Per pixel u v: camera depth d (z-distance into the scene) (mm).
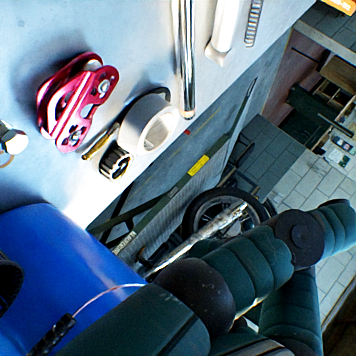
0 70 380
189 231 2492
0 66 376
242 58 923
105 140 615
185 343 74
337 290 4471
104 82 462
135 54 549
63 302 462
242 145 5245
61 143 488
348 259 4620
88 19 430
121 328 73
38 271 481
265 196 4947
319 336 90
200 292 83
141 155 655
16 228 516
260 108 5388
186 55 612
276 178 5047
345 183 5025
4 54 371
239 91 4030
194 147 4051
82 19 423
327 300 4424
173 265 90
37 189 575
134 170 837
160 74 647
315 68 6873
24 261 485
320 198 4937
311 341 86
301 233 100
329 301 4420
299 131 7680
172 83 707
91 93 470
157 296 80
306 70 6300
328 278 4526
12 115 433
